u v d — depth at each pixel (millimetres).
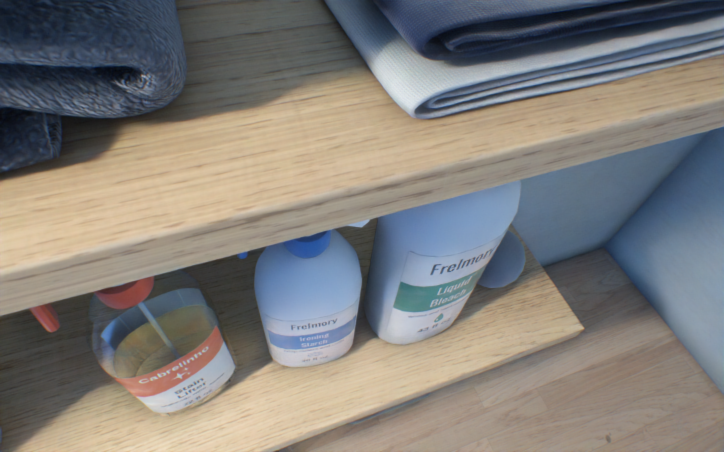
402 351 460
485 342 471
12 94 129
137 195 141
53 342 444
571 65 183
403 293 373
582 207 833
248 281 497
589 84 189
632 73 197
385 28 185
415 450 769
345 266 327
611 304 961
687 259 865
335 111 171
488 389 838
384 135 164
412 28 156
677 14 191
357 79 183
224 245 149
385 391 435
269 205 142
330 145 160
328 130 164
